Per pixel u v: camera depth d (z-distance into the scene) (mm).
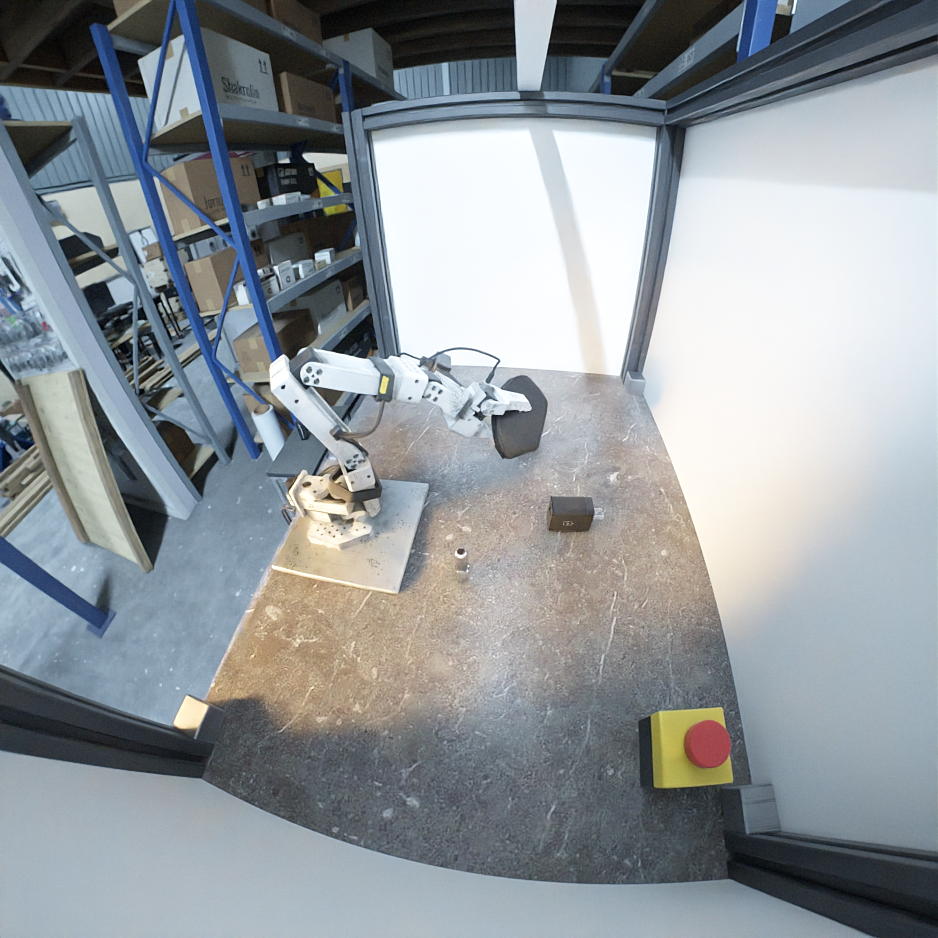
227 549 1539
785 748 186
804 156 187
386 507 507
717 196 344
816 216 193
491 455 589
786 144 203
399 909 118
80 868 62
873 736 120
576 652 344
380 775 260
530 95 401
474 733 290
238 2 678
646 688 302
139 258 5191
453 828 222
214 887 90
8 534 1584
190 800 176
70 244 914
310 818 225
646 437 601
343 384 333
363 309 2325
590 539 453
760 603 275
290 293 1512
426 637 371
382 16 1650
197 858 106
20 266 708
